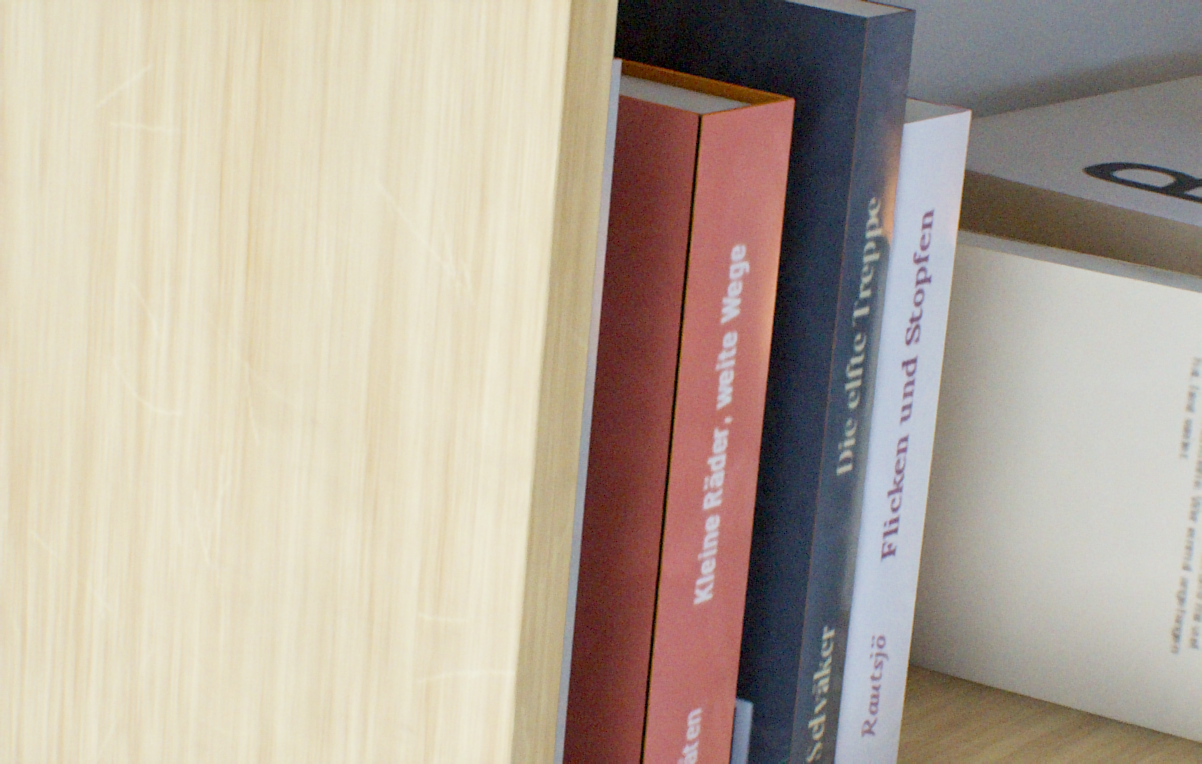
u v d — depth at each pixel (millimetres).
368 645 703
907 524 910
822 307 854
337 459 699
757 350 817
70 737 764
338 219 687
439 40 663
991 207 1194
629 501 810
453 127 664
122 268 727
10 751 777
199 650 734
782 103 800
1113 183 1192
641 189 791
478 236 665
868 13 839
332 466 700
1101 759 997
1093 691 1030
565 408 672
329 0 678
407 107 671
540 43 647
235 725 731
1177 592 1010
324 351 696
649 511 806
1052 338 1013
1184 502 1003
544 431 668
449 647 689
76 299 738
